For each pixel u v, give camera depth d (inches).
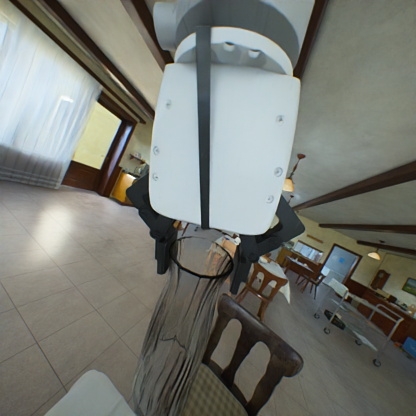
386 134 54.26
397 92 41.55
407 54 34.28
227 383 27.84
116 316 46.36
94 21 69.19
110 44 78.88
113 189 161.60
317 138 72.21
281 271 89.60
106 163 152.42
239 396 26.76
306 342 81.00
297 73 44.28
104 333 40.59
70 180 131.92
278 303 110.79
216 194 3.63
